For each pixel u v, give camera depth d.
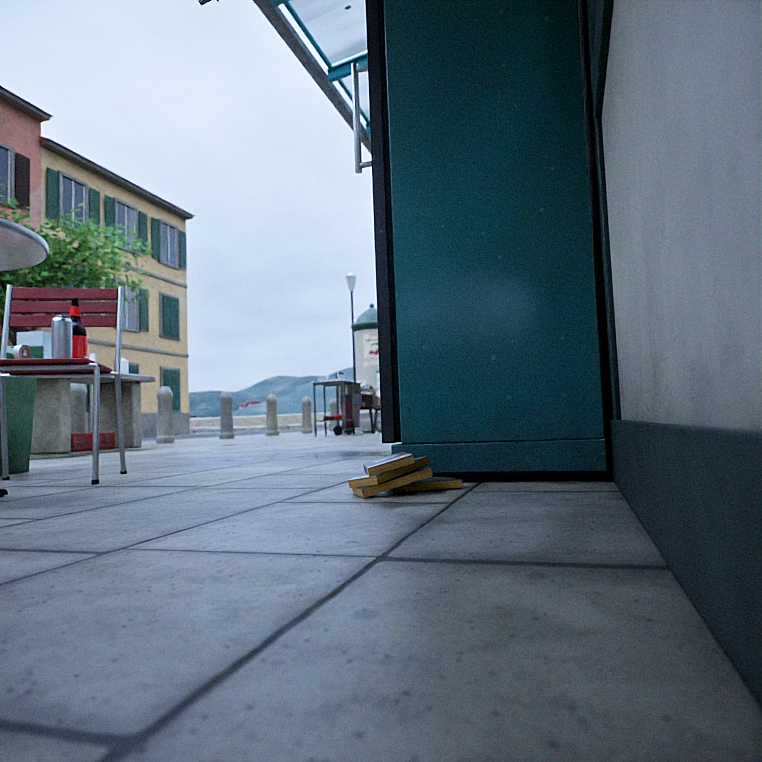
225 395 9.972
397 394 1.700
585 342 1.544
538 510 1.103
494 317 1.618
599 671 0.403
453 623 0.509
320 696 0.382
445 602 0.568
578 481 1.558
